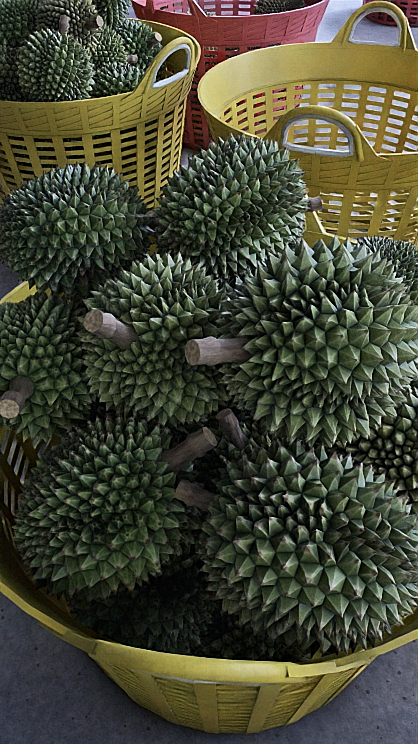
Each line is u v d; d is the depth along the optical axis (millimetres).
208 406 659
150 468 588
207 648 802
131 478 568
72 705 929
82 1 1461
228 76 1605
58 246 694
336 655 593
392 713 916
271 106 1730
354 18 1663
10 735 901
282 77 1709
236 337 532
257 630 531
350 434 549
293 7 2185
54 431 744
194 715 815
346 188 1265
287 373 501
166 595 713
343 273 509
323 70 1722
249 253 722
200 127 2301
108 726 908
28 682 954
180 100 1610
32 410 700
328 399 513
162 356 598
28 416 703
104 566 572
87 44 1493
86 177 720
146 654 423
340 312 491
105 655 440
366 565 483
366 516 499
